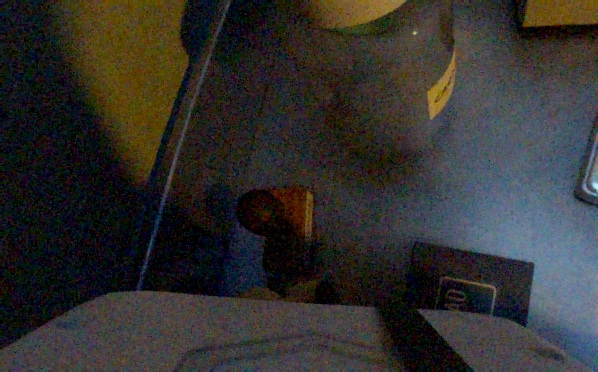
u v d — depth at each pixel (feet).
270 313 0.232
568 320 0.698
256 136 1.154
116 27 0.768
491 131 0.899
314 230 0.978
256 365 0.165
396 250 0.885
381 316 0.240
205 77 0.915
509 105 0.904
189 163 0.883
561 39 0.911
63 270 0.688
